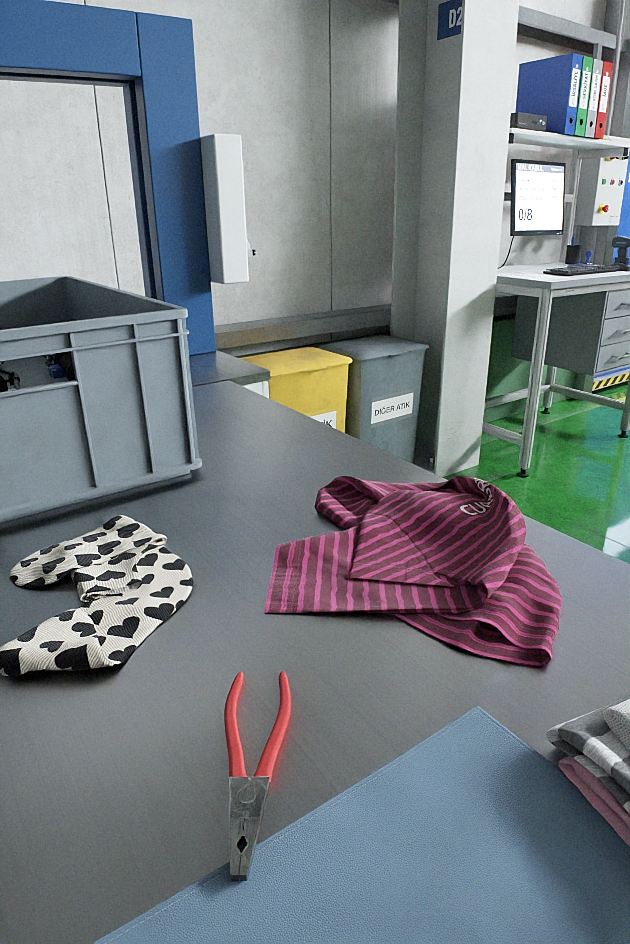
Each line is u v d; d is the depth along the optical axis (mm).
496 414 3570
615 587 555
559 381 3841
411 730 407
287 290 2621
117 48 1155
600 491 2674
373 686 446
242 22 2132
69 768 379
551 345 3053
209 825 343
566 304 2925
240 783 358
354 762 383
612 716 379
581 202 3257
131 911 298
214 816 349
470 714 413
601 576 573
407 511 657
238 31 2135
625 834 322
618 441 3242
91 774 375
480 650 477
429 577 565
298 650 484
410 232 2681
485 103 2250
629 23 3081
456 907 294
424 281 2756
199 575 586
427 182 2591
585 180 3205
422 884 306
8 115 1827
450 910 293
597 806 340
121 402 716
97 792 363
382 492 712
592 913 288
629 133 3323
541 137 2569
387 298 2956
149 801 358
